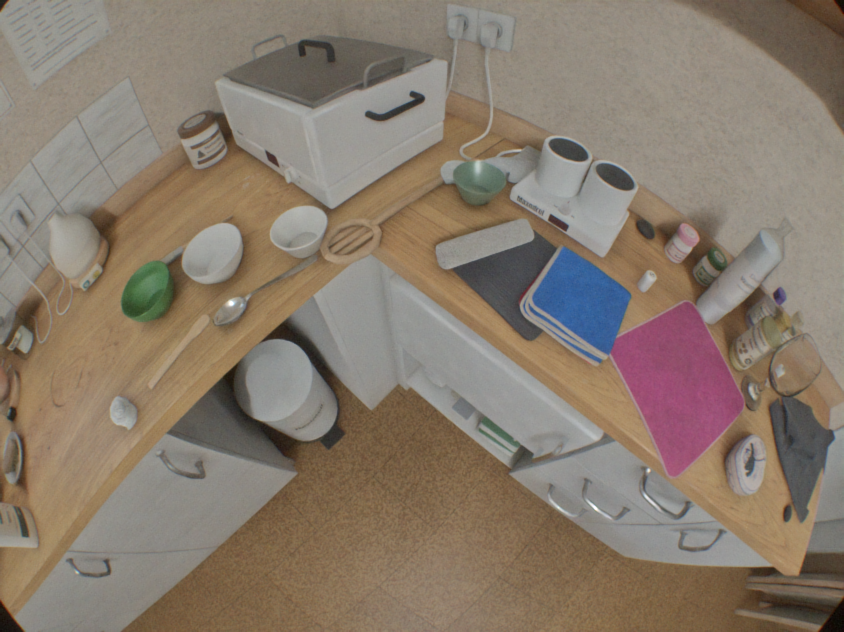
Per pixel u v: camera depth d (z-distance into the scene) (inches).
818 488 9.83
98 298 18.74
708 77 12.24
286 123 17.94
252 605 32.27
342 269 21.51
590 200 20.03
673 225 21.18
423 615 33.67
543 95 22.70
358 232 21.06
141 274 17.90
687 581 30.98
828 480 17.09
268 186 24.03
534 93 23.10
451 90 28.19
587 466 22.63
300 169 21.00
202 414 26.20
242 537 38.24
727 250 18.90
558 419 19.81
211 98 25.36
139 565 19.38
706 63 11.65
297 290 19.14
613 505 24.13
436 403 45.68
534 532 39.95
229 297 18.82
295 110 16.44
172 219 22.66
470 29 21.63
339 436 45.92
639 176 21.59
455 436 47.71
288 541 38.77
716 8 8.13
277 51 22.54
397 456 46.14
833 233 9.60
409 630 32.26
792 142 9.68
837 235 9.31
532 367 17.42
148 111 20.66
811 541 17.87
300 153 19.40
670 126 16.98
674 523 18.09
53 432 12.81
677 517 14.62
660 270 20.26
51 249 15.32
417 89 20.28
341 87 16.88
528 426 23.97
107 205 21.86
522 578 36.30
